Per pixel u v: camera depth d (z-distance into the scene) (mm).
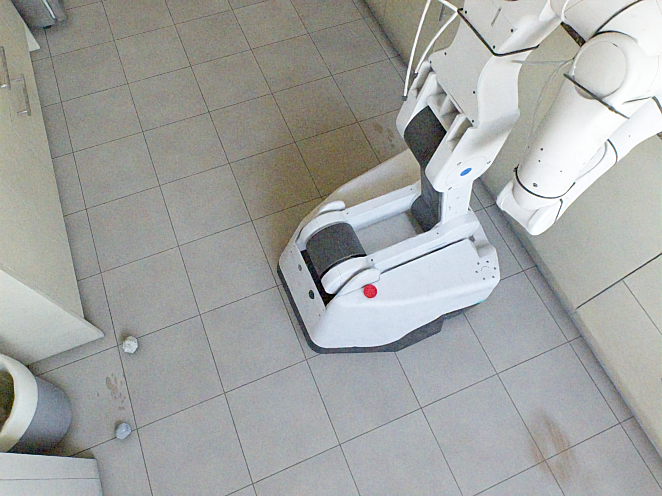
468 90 912
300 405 1623
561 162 722
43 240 1479
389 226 1538
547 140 722
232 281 1810
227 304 1771
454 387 1658
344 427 1595
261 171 2026
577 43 1188
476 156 1035
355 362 1688
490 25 811
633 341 1419
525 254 1882
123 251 1855
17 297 1283
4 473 1062
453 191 1237
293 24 2407
